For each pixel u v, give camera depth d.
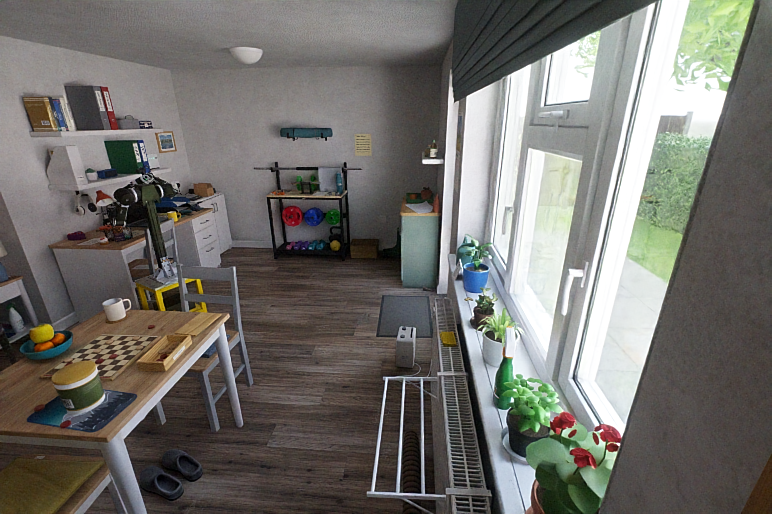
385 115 4.369
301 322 3.215
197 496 1.727
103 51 3.224
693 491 0.314
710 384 0.298
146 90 4.023
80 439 1.164
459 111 2.207
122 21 2.271
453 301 2.280
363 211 4.824
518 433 0.849
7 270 2.885
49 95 2.970
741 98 0.276
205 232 4.097
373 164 4.591
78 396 1.222
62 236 3.108
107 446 1.202
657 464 0.360
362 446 1.986
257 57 3.197
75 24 2.332
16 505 1.186
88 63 3.312
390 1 1.926
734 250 0.279
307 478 1.810
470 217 2.106
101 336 1.675
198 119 4.577
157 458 1.924
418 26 2.442
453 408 1.271
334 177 4.471
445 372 1.414
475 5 1.107
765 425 0.251
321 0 1.902
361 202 4.783
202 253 4.049
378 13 2.140
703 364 0.306
